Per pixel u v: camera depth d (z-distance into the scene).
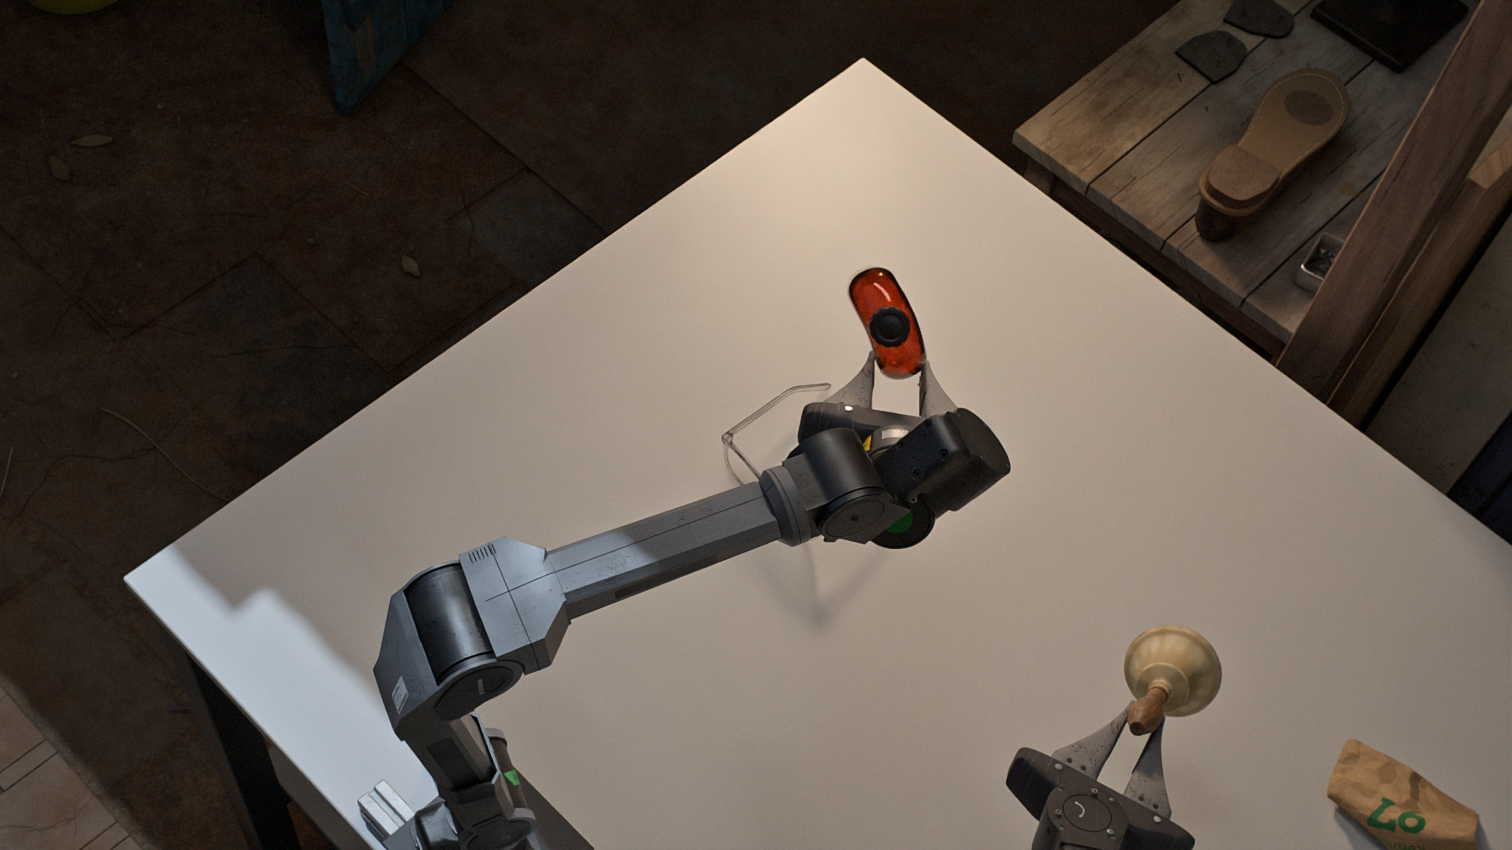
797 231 2.018
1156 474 1.881
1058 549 1.826
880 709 1.721
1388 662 1.783
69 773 2.406
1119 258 2.028
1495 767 1.732
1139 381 1.941
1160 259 2.284
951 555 1.814
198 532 1.771
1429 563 1.846
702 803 1.660
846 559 1.803
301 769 1.651
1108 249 2.034
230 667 1.699
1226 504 1.867
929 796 1.678
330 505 1.797
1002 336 1.961
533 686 1.709
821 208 2.037
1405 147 1.741
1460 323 2.093
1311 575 1.829
